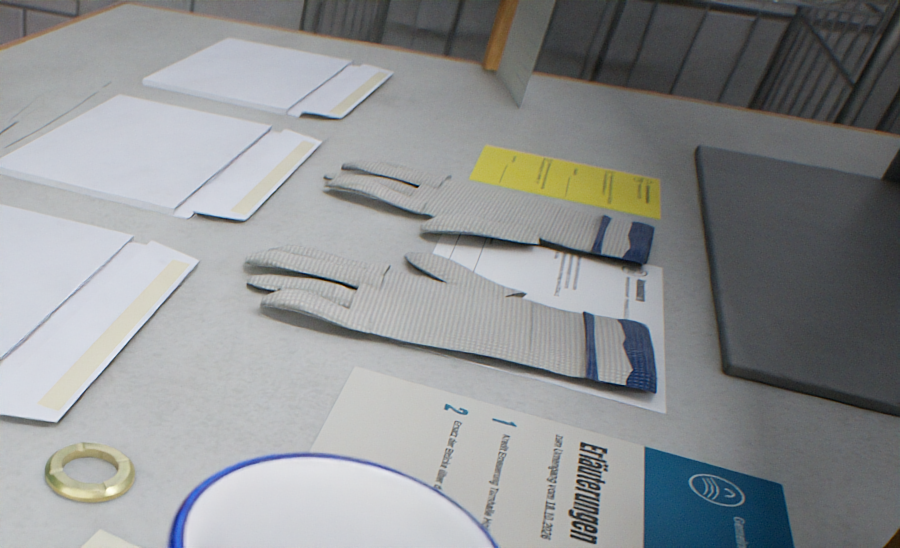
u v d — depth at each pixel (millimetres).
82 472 401
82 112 805
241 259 588
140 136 749
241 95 865
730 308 564
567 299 575
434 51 2085
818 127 945
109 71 917
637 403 481
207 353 490
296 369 484
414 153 783
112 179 668
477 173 753
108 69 923
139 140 741
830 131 937
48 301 513
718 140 881
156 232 612
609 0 1899
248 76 921
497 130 854
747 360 512
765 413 483
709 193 732
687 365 519
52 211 627
